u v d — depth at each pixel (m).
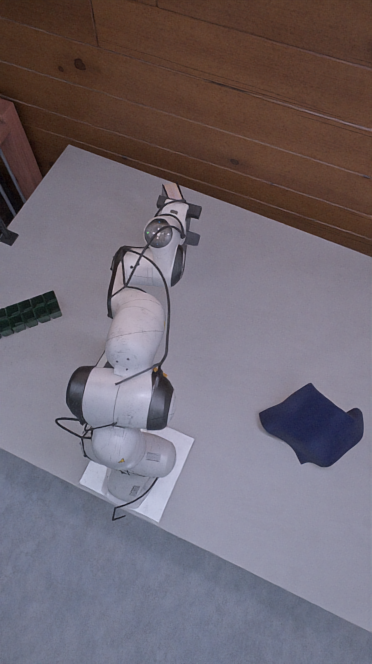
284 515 1.378
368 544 1.350
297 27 1.205
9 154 2.092
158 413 0.788
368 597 1.295
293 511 1.383
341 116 1.388
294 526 1.366
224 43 1.325
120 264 1.039
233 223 1.806
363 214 1.723
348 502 1.396
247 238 1.779
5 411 1.486
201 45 1.359
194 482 1.411
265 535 1.354
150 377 0.809
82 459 1.431
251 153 1.669
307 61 1.276
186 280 1.697
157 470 1.060
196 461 1.436
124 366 0.804
